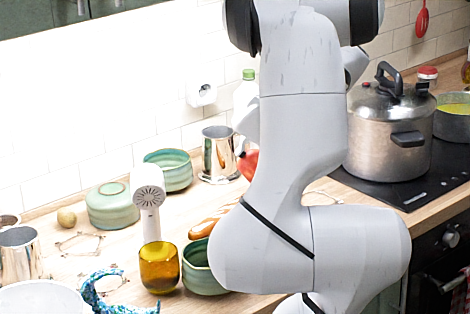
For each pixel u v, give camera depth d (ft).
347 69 4.866
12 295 4.841
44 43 5.662
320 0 3.410
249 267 3.171
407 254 3.227
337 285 3.212
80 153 6.159
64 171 6.117
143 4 4.822
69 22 4.538
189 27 6.449
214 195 6.289
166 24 6.292
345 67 4.831
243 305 4.990
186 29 6.436
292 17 3.214
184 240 5.703
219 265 3.210
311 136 3.155
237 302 5.021
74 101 5.975
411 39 8.388
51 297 4.883
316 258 3.160
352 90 6.464
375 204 6.072
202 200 6.222
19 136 5.771
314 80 3.157
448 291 6.131
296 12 3.248
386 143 6.159
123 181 6.496
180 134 6.751
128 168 6.508
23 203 5.976
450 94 7.269
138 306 5.019
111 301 5.076
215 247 3.227
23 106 5.714
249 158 5.301
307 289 3.244
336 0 3.407
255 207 3.203
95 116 6.139
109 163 6.368
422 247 6.058
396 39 8.226
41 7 4.399
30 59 5.631
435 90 8.124
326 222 3.205
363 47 7.928
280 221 3.164
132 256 5.539
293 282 3.200
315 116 3.157
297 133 3.159
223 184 6.445
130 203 5.825
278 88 3.189
